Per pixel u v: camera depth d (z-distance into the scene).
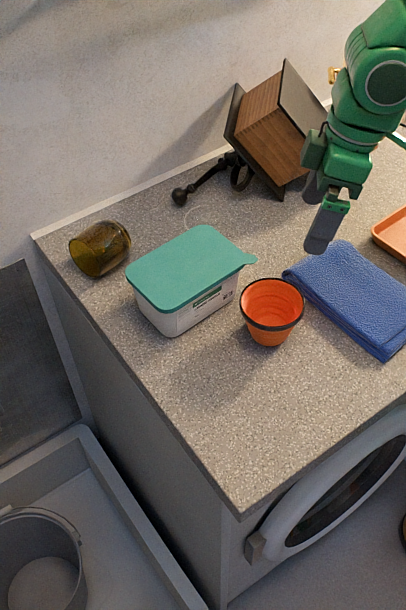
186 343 0.921
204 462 0.794
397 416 1.129
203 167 1.202
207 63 1.073
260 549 1.142
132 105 1.034
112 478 1.470
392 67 0.569
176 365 0.895
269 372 0.883
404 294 0.948
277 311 0.940
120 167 1.107
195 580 1.422
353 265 0.988
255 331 0.881
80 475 1.675
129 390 0.984
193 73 1.069
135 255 1.046
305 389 0.863
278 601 1.504
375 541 1.595
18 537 1.422
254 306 0.927
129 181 1.143
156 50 0.991
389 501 1.667
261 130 1.040
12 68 0.861
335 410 0.840
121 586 1.481
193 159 1.209
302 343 0.916
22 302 1.175
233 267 0.900
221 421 0.833
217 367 0.891
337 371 0.882
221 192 1.151
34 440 1.509
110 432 1.440
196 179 1.178
